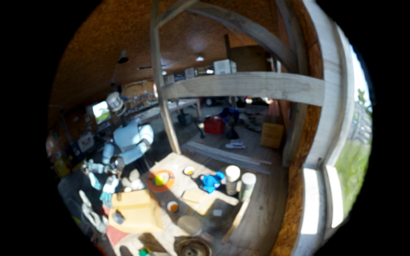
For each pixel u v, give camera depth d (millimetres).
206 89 489
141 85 5080
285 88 290
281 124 736
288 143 616
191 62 3883
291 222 200
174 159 900
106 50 694
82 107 2191
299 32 228
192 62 3918
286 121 1116
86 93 1686
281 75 279
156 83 703
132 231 247
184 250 217
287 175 543
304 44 252
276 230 250
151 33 511
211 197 535
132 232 251
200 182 650
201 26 1094
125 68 1956
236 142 987
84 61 456
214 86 458
